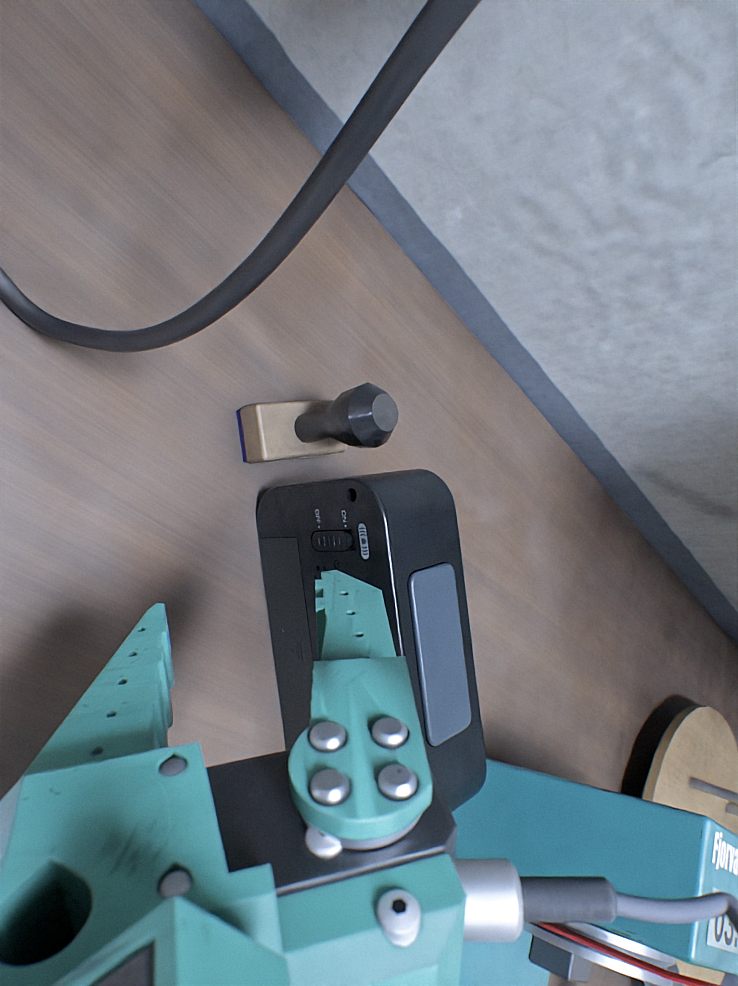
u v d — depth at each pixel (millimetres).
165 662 157
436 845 98
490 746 434
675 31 261
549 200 346
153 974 63
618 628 572
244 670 305
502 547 457
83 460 259
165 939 65
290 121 344
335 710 112
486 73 299
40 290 252
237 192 318
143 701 130
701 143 296
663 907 103
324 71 323
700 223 330
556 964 426
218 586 298
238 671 303
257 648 311
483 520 443
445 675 273
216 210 309
